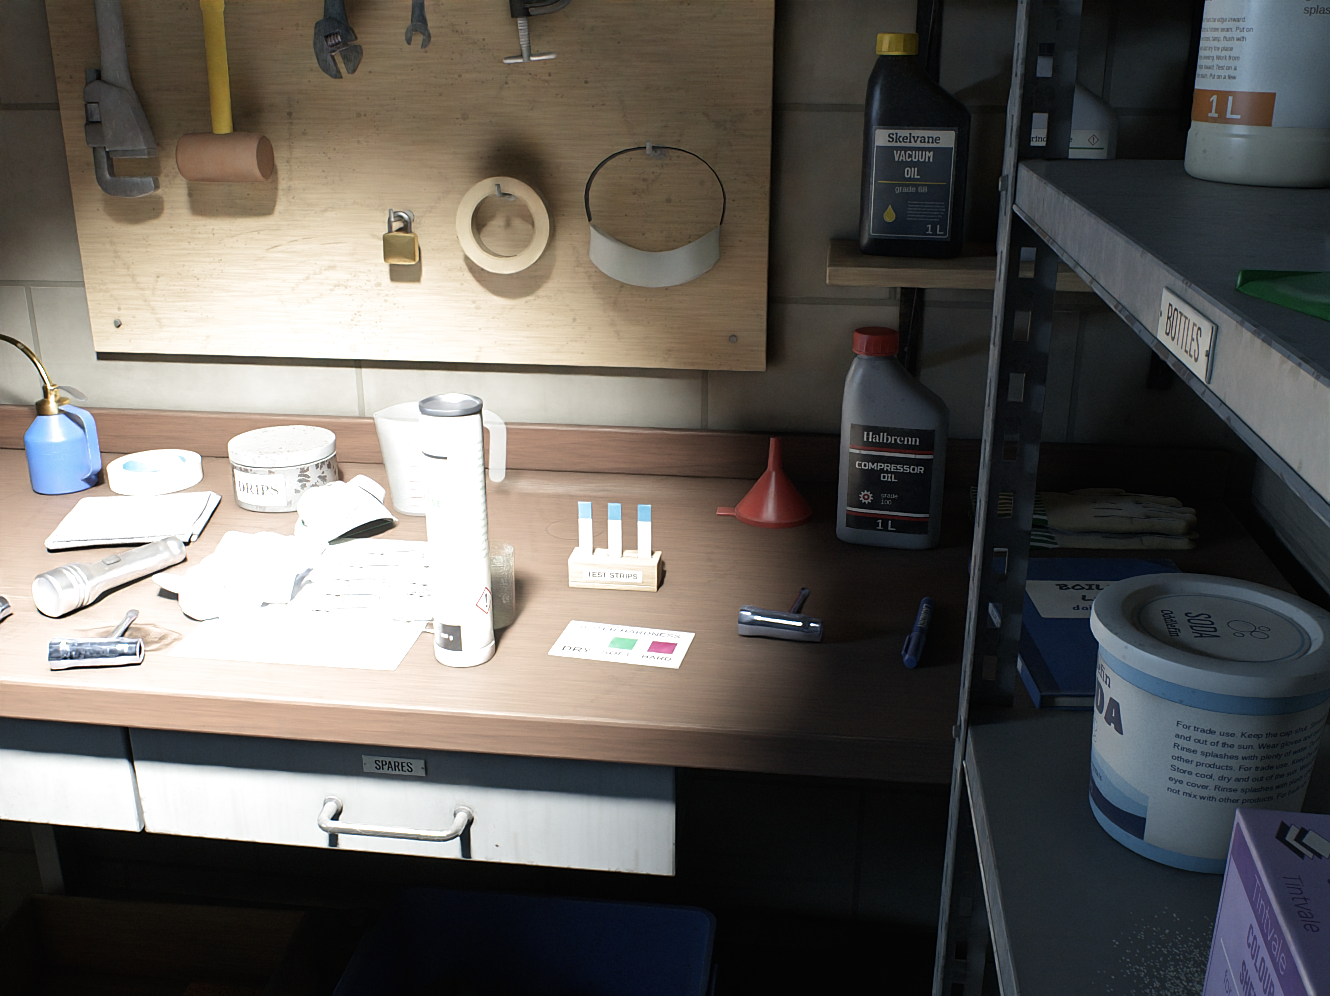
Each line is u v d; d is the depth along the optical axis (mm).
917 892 1816
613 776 1096
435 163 1537
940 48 1441
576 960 1705
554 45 1474
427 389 1657
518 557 1379
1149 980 612
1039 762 799
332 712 1080
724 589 1299
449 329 1604
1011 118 733
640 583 1291
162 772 1156
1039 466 1566
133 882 1995
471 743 1072
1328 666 643
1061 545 1404
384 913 1656
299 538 1422
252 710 1090
